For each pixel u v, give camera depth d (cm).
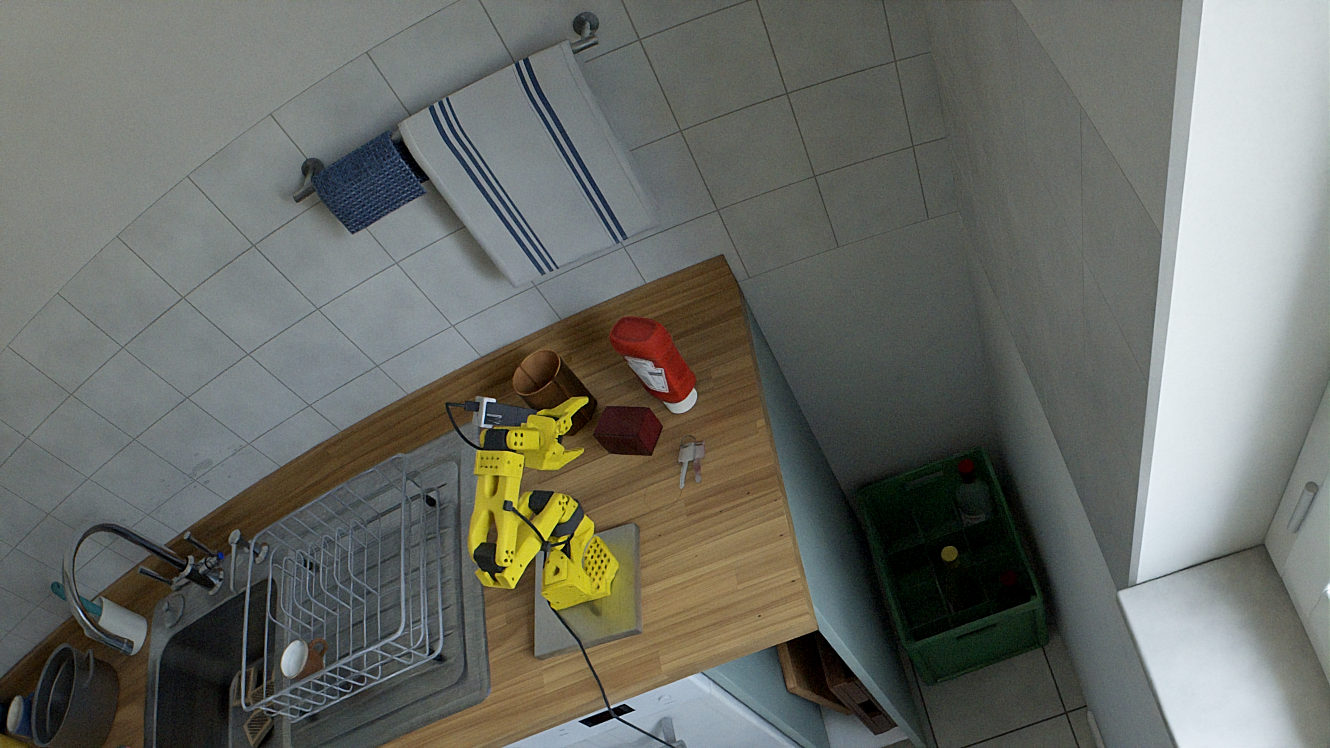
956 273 138.1
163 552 97.2
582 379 117.2
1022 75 60.9
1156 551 88.1
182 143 57.4
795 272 125.2
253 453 104.3
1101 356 71.3
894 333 146.9
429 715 101.5
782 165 105.5
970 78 80.0
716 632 103.8
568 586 97.3
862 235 123.1
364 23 60.1
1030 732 192.6
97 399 76.6
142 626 107.7
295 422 104.3
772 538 107.4
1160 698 90.3
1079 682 193.5
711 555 107.0
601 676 102.6
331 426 109.2
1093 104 48.3
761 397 115.8
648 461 111.9
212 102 56.0
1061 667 196.8
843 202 115.7
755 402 114.0
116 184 54.9
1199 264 48.8
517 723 101.1
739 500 109.3
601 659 103.3
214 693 119.6
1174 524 83.4
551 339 114.8
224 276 76.3
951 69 88.0
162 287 71.0
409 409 113.0
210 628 112.5
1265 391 65.3
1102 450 84.7
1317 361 63.2
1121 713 139.3
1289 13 32.7
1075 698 194.6
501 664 103.7
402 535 97.8
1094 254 61.6
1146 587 93.9
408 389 111.3
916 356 154.9
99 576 103.0
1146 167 44.4
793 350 141.6
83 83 41.5
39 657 105.1
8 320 55.7
